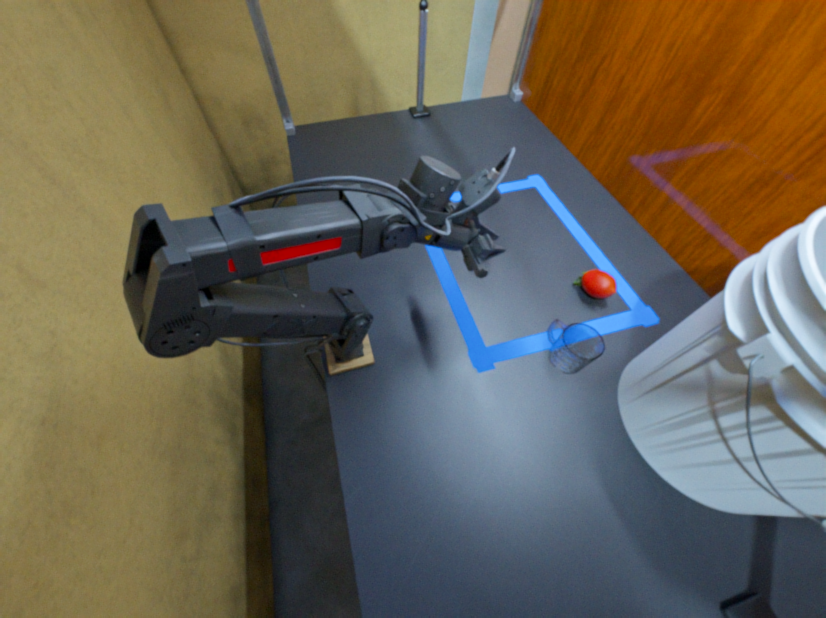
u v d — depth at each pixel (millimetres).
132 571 582
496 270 745
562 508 494
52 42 701
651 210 788
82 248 646
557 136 1036
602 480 514
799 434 318
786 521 485
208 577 787
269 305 387
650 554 464
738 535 475
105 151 789
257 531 1101
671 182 728
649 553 464
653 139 744
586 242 792
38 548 444
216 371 1086
